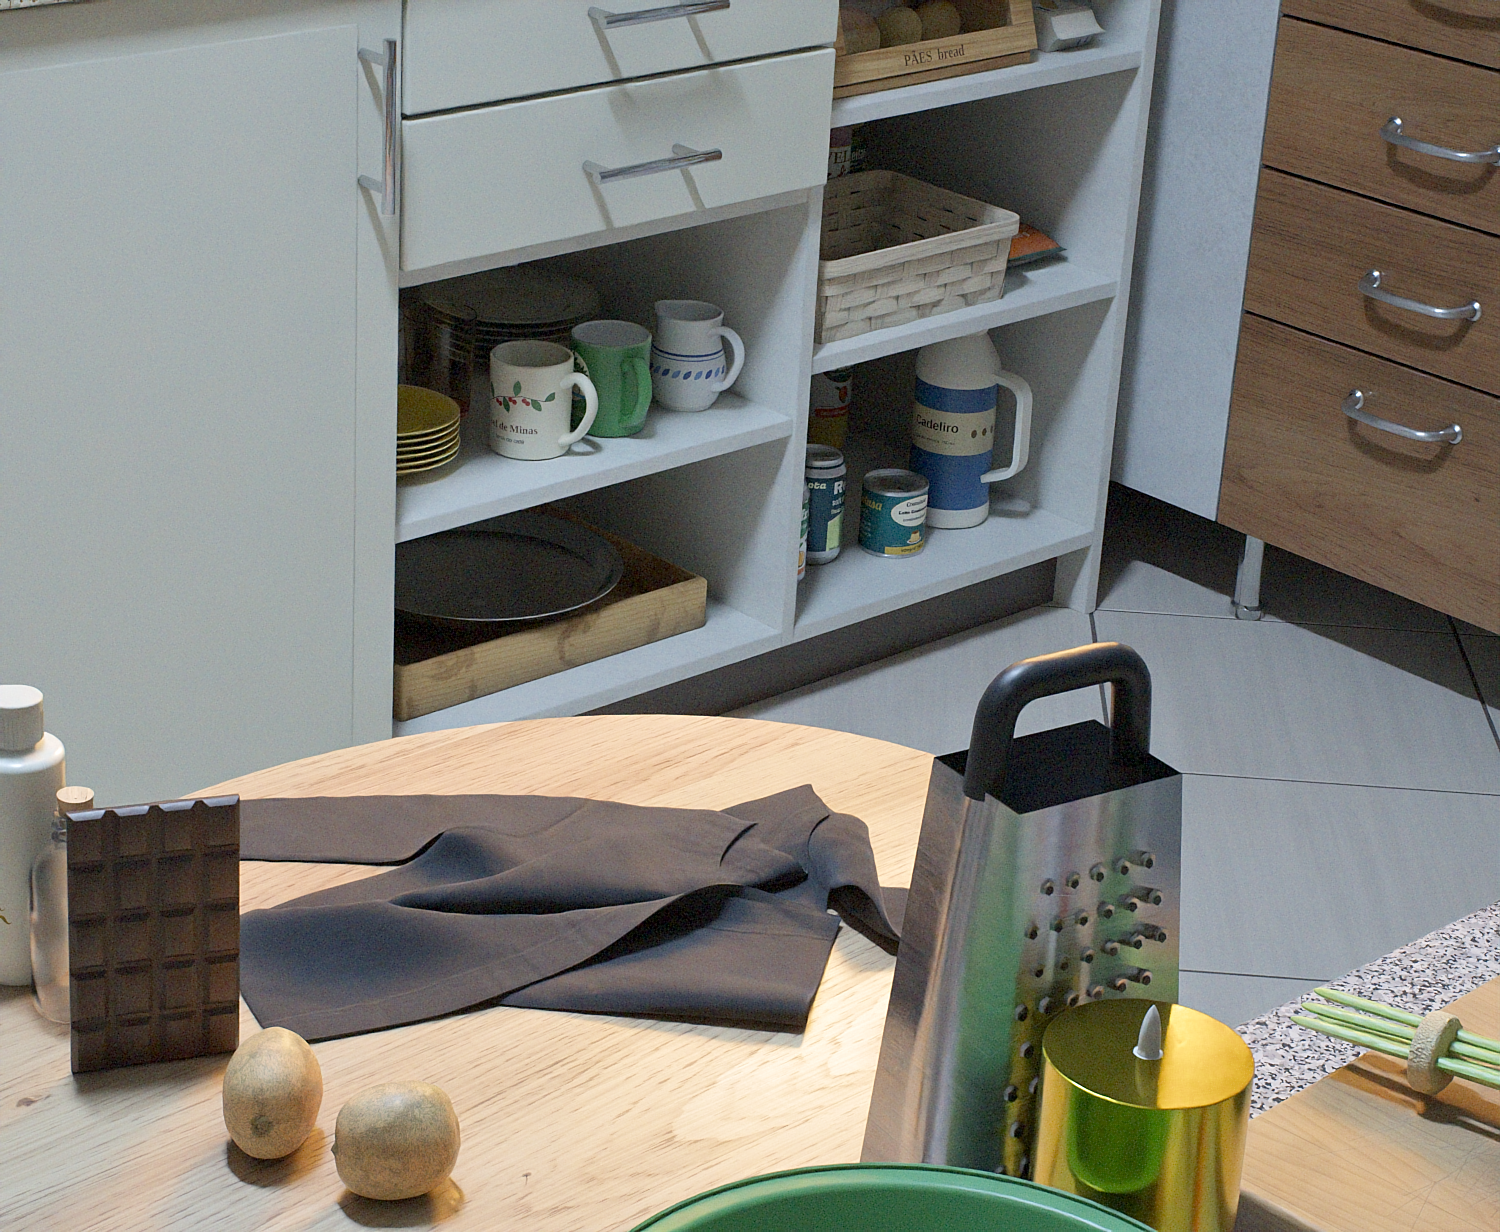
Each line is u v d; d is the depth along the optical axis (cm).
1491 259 344.5
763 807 163.8
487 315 350.3
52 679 285.3
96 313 276.2
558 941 151.4
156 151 275.1
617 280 357.5
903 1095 126.5
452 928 150.3
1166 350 379.3
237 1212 132.4
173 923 139.5
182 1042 141.9
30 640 282.4
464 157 297.8
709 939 153.6
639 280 354.9
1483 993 145.7
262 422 291.7
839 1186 117.6
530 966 149.8
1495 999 145.3
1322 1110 136.1
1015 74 348.6
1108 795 120.9
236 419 289.7
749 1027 147.5
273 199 284.7
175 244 279.3
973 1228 117.7
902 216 371.5
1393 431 353.0
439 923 150.2
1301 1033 146.0
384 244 294.7
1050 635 380.9
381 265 295.2
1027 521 384.1
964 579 369.4
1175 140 371.3
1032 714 361.1
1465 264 347.0
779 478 345.7
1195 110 368.3
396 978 148.3
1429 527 358.0
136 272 277.6
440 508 314.0
